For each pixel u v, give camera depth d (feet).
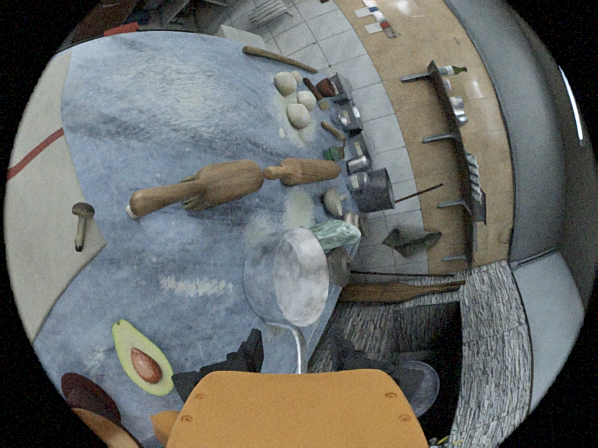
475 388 1.603
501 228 3.437
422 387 3.369
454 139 3.176
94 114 0.521
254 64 1.719
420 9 2.049
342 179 3.139
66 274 0.383
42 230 0.281
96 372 0.328
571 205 1.470
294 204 1.922
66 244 0.412
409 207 4.355
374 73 3.377
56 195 0.369
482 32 1.548
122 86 0.641
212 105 1.245
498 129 2.648
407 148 3.838
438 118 3.269
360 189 3.472
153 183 0.866
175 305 0.857
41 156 0.244
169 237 0.913
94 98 0.492
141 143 0.804
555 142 1.584
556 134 1.449
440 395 2.866
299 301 1.661
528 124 2.061
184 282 0.935
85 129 0.489
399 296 4.400
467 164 2.856
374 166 4.299
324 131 2.909
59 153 0.360
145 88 0.785
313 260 1.726
